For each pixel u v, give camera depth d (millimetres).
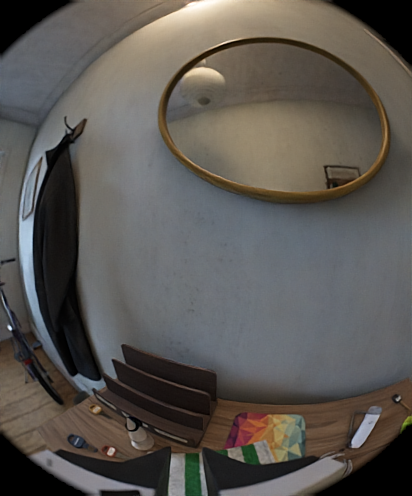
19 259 1203
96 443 100
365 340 184
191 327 323
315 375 222
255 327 274
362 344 186
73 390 697
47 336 858
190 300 322
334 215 219
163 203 338
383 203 174
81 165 483
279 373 253
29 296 1025
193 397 222
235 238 286
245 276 281
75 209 462
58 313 407
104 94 465
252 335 276
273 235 261
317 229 232
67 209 466
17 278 1204
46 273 401
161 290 347
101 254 425
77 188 487
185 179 318
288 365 247
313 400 214
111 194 404
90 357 474
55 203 443
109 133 420
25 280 1061
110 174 407
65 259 461
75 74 747
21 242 1080
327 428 109
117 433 143
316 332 230
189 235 318
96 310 456
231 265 290
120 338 417
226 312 295
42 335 967
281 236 256
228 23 238
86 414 163
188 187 316
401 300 151
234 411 226
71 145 543
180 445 141
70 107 644
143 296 368
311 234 237
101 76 515
